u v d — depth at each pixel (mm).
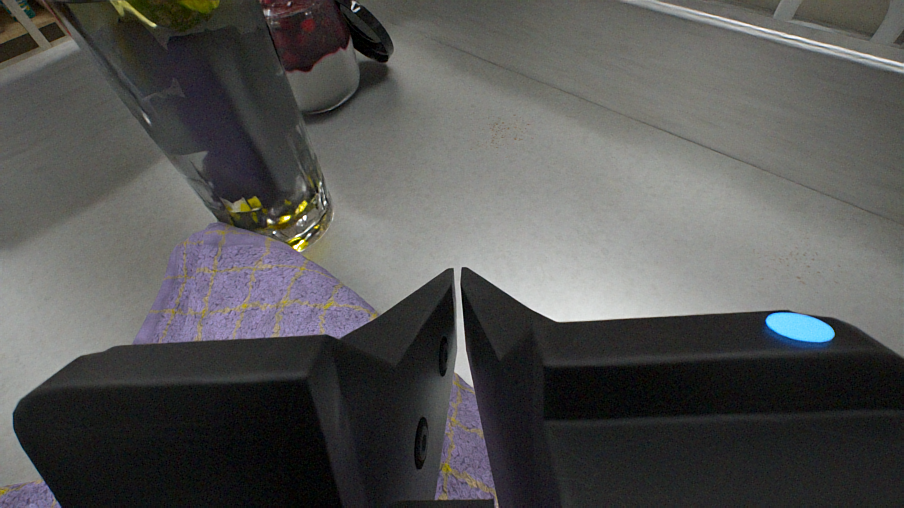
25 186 330
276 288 209
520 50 344
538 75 347
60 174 335
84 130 354
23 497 170
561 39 313
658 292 228
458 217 272
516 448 55
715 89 262
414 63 383
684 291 227
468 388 186
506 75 359
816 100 231
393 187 293
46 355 240
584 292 232
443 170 298
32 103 322
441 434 88
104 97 352
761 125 257
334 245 268
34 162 341
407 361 65
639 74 289
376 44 380
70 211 309
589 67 311
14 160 332
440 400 88
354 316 196
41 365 236
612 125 310
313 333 191
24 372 235
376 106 350
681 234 249
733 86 254
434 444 82
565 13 298
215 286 215
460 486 142
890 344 201
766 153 265
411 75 372
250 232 231
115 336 243
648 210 261
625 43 283
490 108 335
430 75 369
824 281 223
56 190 324
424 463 75
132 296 259
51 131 339
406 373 65
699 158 283
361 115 345
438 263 252
